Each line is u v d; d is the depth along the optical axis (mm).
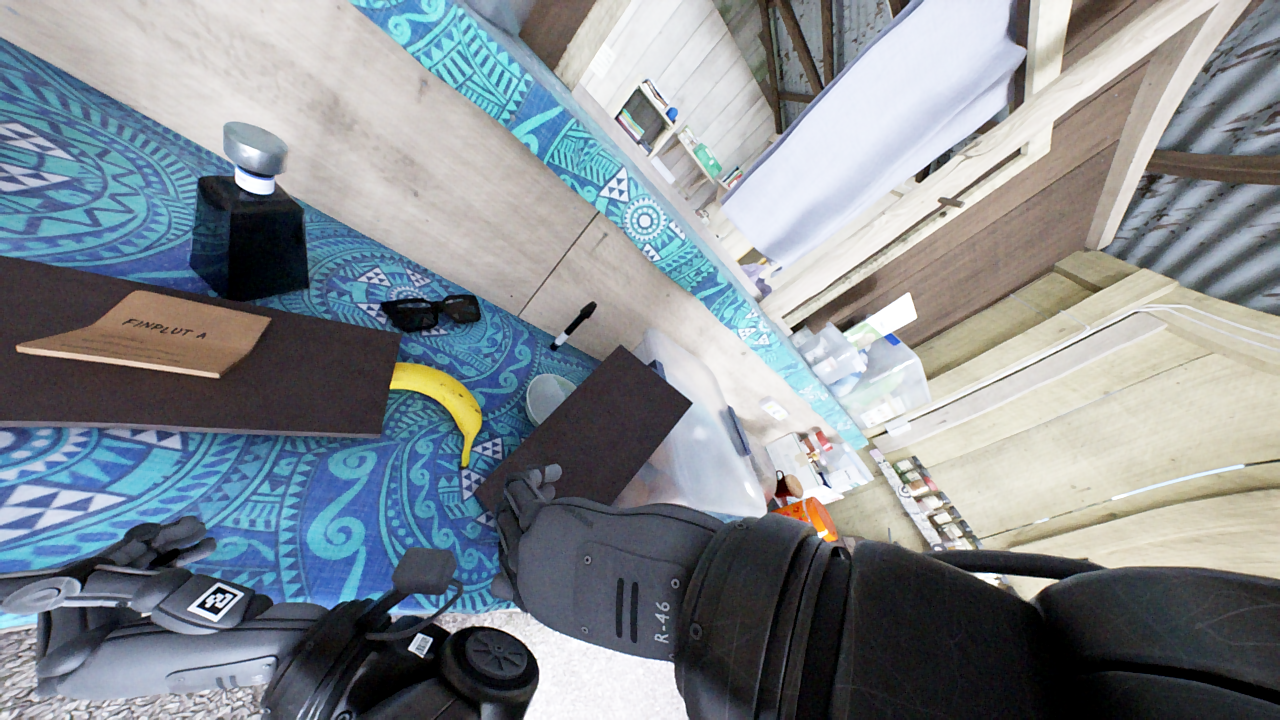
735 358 775
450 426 371
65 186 215
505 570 130
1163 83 589
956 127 713
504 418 435
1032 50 545
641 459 362
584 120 389
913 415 1215
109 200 231
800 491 929
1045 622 51
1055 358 974
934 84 647
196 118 297
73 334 165
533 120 326
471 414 373
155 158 274
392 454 306
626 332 659
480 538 322
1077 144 715
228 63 271
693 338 699
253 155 203
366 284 392
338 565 229
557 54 516
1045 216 886
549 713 837
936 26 548
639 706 1025
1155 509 694
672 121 2688
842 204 757
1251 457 642
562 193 432
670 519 96
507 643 180
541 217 454
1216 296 790
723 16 2296
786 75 2563
